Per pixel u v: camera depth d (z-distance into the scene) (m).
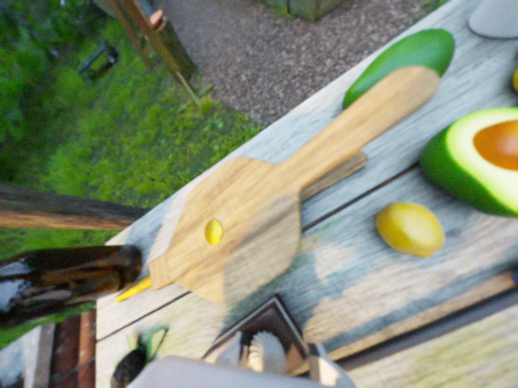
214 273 0.147
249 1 1.772
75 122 2.984
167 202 0.290
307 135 0.222
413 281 0.135
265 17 1.519
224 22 1.842
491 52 0.166
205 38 1.899
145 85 2.096
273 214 0.121
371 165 0.177
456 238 0.133
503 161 0.101
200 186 0.183
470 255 0.126
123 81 2.617
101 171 1.757
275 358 0.110
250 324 0.138
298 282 0.168
